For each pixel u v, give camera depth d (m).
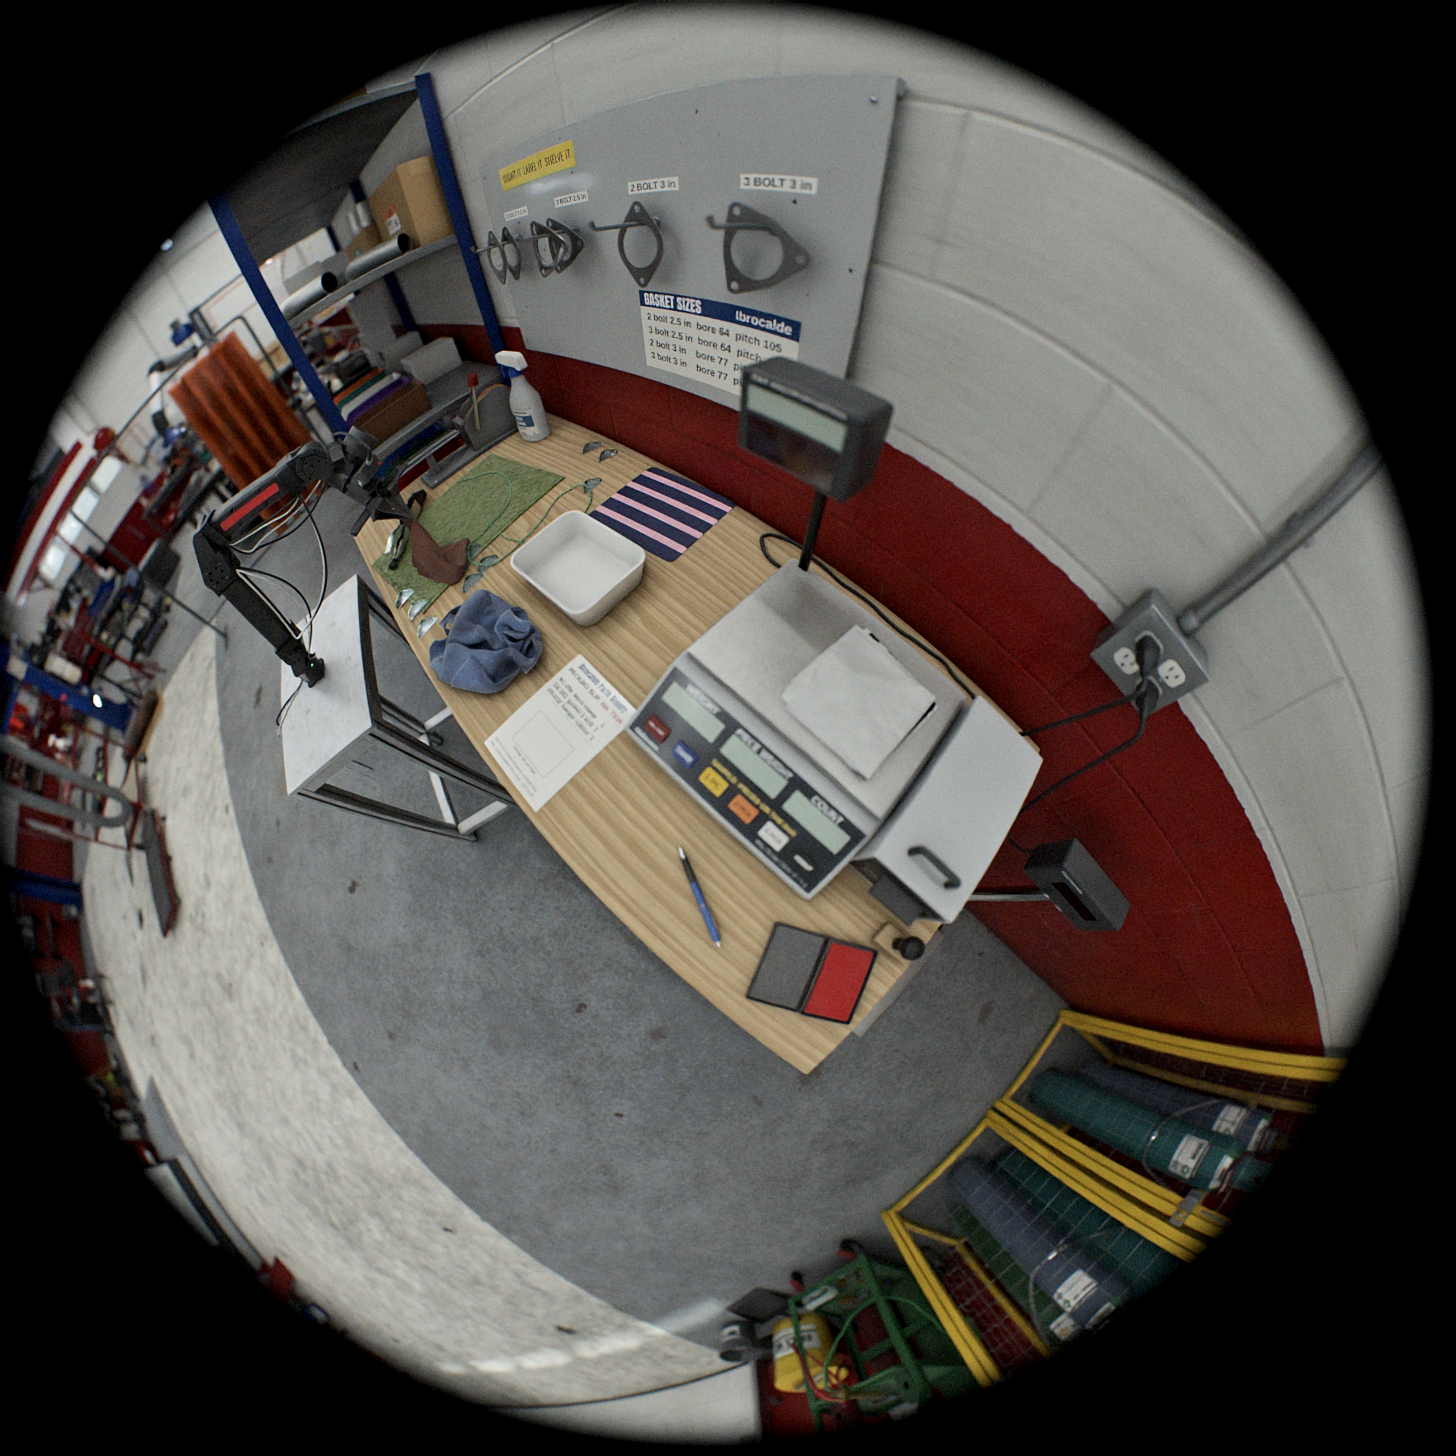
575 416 0.861
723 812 0.515
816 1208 0.855
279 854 1.327
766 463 0.615
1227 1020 0.327
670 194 0.243
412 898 1.313
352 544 2.015
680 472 0.790
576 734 0.593
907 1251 0.553
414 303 0.789
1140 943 0.570
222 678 1.708
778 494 0.656
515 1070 1.094
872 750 0.463
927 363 0.306
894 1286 0.511
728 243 0.268
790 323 0.353
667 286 0.389
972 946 1.242
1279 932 0.197
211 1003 0.930
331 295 0.320
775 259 0.281
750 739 0.505
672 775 0.538
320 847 1.358
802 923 0.503
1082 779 0.532
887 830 0.432
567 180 0.250
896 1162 0.920
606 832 0.547
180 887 1.162
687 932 0.502
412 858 1.369
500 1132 0.977
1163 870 0.439
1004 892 0.732
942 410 0.342
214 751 1.512
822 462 0.320
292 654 0.573
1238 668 0.211
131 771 1.262
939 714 0.490
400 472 0.554
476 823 1.291
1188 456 0.156
